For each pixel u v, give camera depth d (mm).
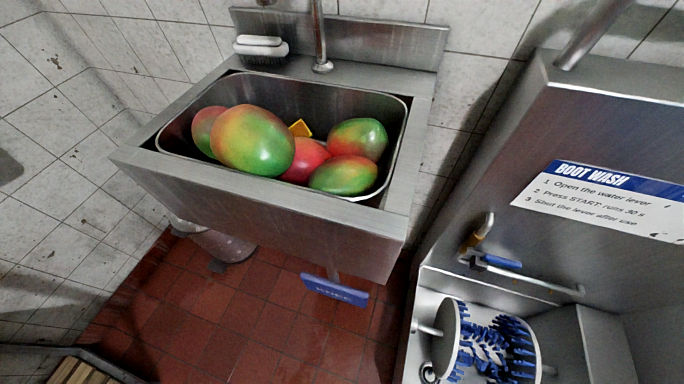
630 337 709
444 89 452
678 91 274
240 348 936
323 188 294
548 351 756
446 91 454
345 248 302
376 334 955
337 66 440
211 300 1043
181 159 309
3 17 548
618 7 237
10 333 695
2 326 675
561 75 297
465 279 812
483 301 914
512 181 425
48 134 679
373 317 991
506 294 803
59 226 754
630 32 309
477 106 457
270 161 289
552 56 326
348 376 878
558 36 338
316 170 320
